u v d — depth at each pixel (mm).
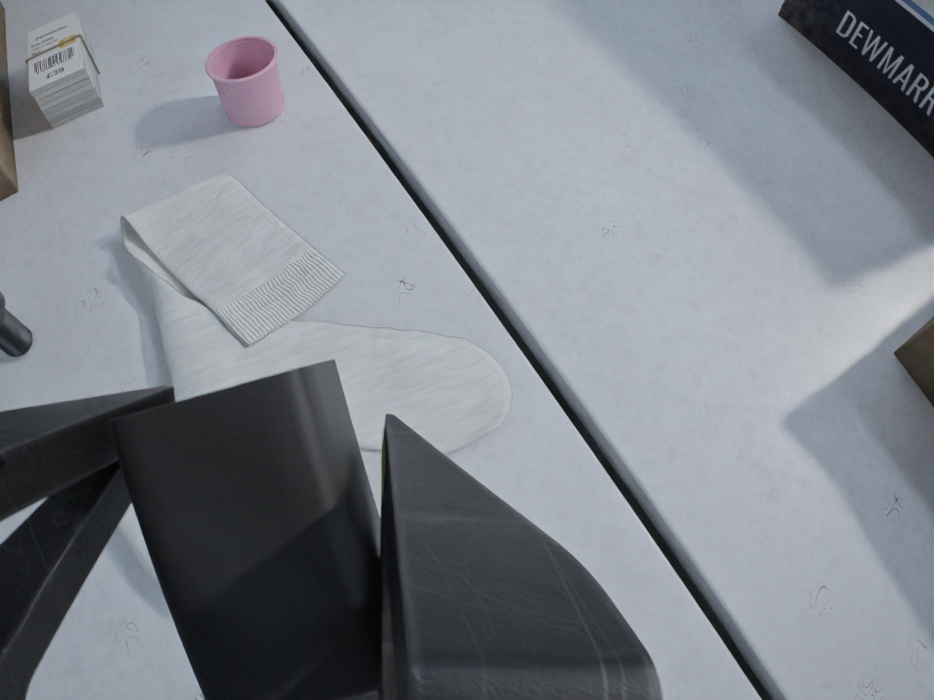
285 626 83
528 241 362
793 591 275
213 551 82
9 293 335
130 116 403
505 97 417
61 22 398
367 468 293
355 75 423
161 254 343
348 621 83
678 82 435
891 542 286
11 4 480
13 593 74
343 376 314
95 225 359
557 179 384
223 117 402
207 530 82
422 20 456
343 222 363
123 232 346
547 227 367
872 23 412
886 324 347
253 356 314
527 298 344
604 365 327
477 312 339
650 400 319
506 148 395
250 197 366
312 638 83
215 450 82
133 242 345
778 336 340
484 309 340
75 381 312
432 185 378
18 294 335
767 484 300
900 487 300
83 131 397
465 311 339
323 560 83
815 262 365
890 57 414
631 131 408
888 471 304
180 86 417
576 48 447
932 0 358
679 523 291
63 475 79
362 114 416
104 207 365
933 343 306
